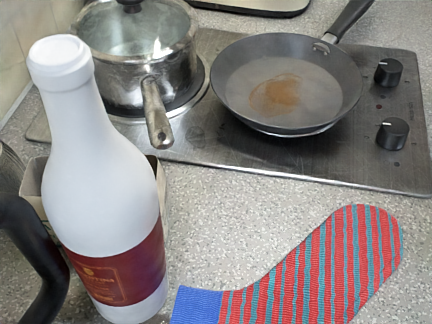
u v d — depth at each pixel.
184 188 0.552
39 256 0.341
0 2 0.584
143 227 0.337
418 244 0.500
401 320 0.445
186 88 0.637
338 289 0.460
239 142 0.592
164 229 0.483
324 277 0.469
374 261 0.480
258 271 0.480
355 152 0.581
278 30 0.769
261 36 0.679
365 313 0.450
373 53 0.716
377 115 0.625
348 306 0.449
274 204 0.536
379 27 0.774
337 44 0.732
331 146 0.587
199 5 0.805
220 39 0.742
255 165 0.567
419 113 0.627
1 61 0.603
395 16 0.796
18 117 0.633
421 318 0.447
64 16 0.747
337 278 0.468
